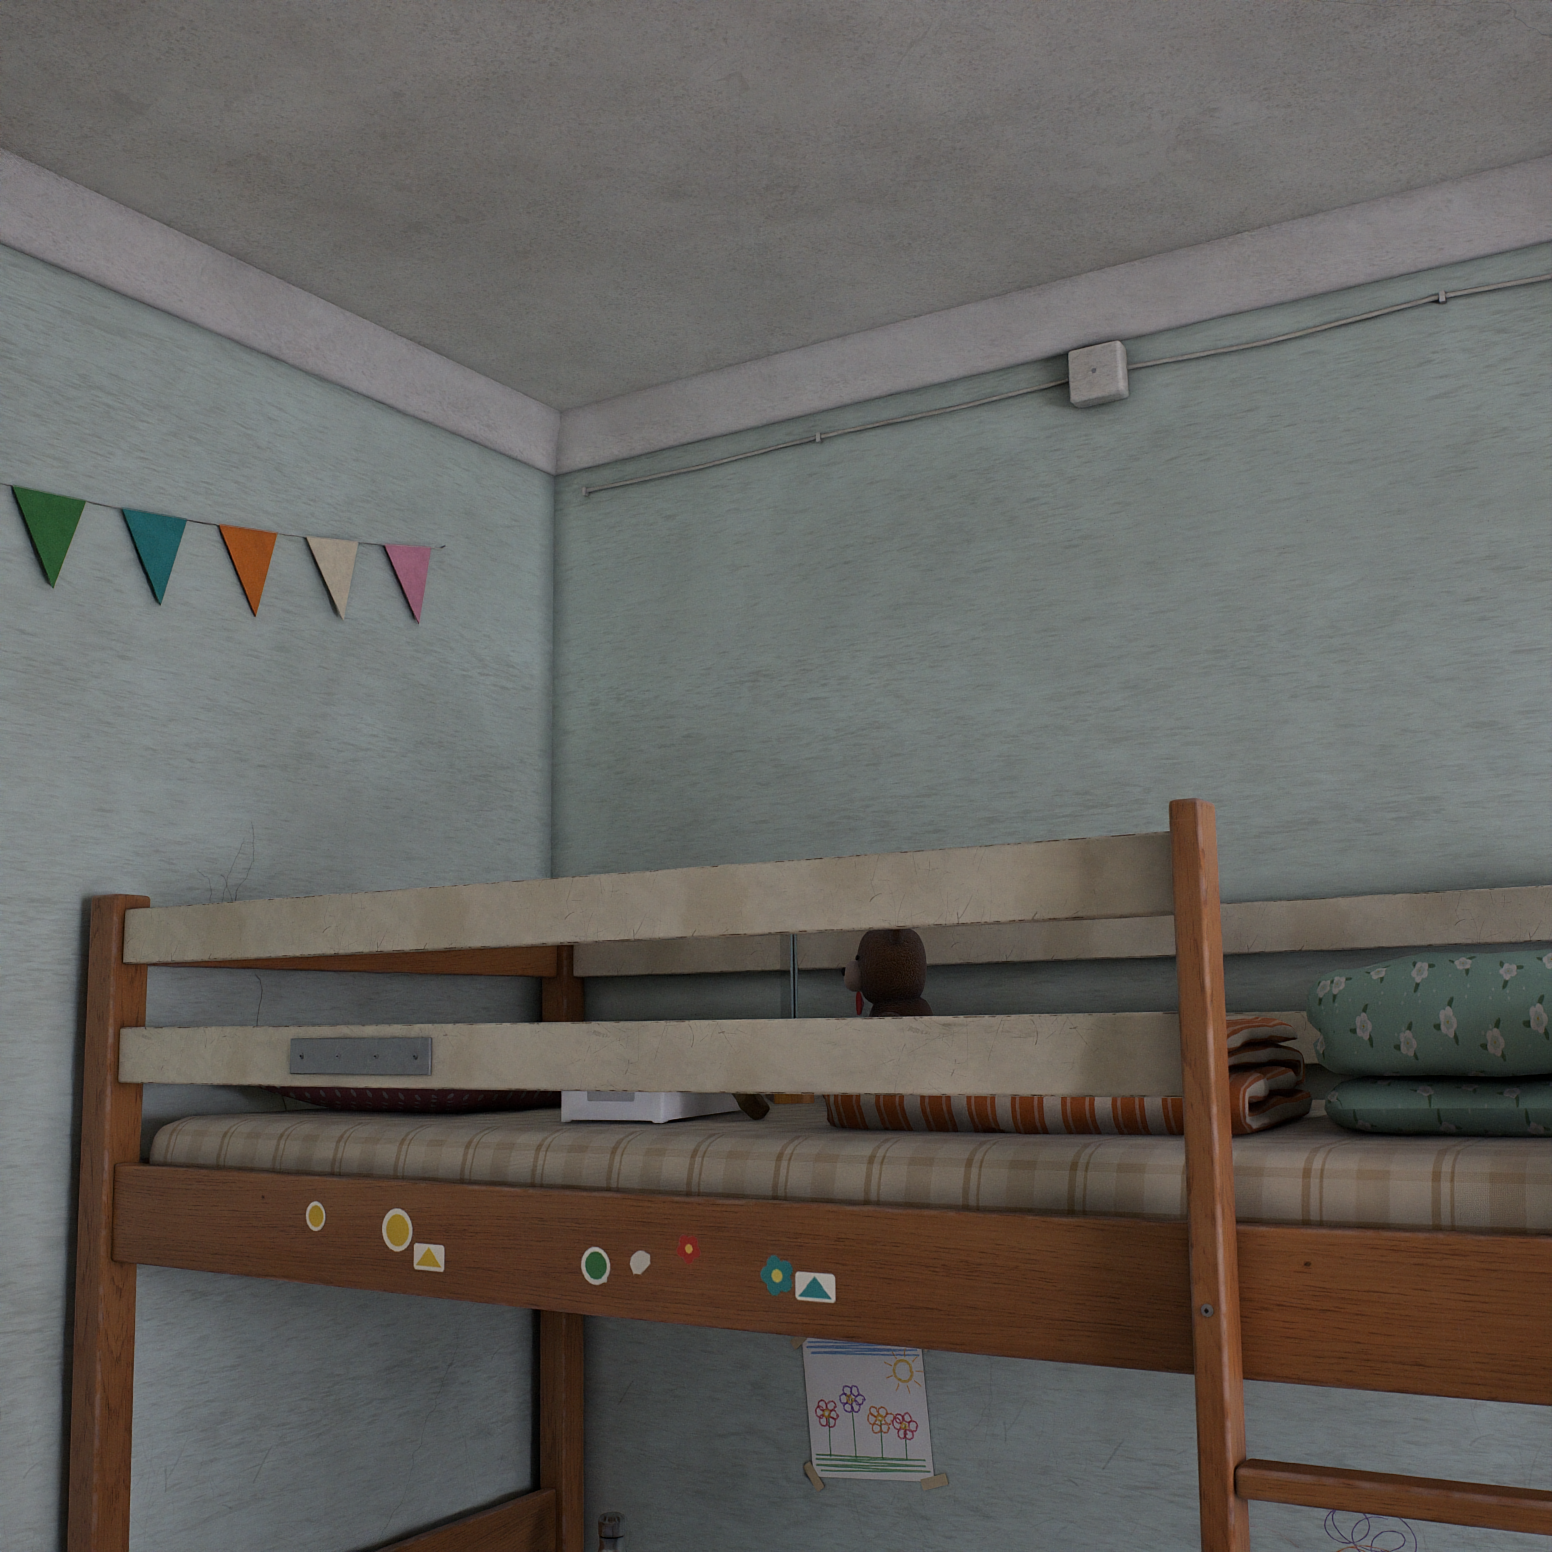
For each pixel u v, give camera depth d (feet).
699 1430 8.604
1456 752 7.018
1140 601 7.877
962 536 8.439
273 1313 7.583
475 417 9.286
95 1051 6.714
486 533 9.407
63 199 6.931
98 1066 6.692
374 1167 5.974
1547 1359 3.790
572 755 9.639
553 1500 8.773
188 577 7.573
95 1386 6.466
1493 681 6.972
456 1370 8.561
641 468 9.634
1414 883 7.043
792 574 8.971
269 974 7.764
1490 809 6.915
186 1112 7.284
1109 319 8.061
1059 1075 4.526
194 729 7.524
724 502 9.279
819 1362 8.270
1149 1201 4.441
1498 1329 3.855
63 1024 6.800
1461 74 6.260
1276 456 7.606
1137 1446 7.368
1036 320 8.222
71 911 6.885
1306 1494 3.908
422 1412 8.323
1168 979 7.572
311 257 7.668
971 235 7.566
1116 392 7.961
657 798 9.269
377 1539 7.978
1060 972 7.858
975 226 7.479
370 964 8.026
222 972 7.530
